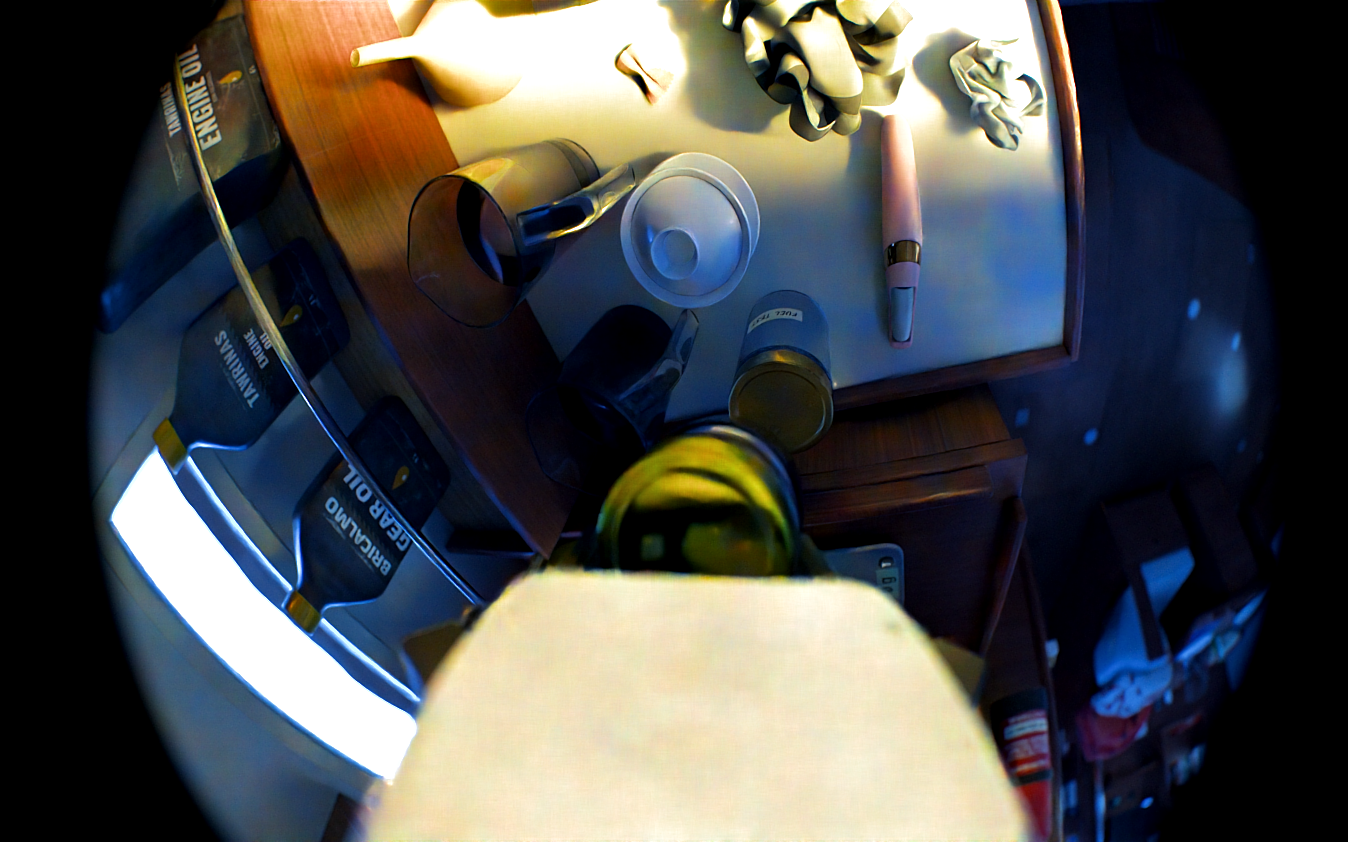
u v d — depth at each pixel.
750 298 0.386
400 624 0.428
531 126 0.330
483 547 0.464
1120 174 0.693
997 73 0.196
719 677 0.064
